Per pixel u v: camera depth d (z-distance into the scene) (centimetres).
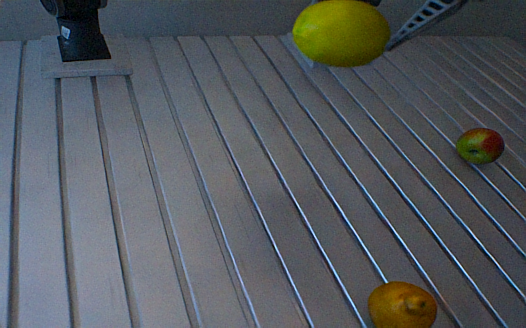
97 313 39.4
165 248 45.9
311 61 79.7
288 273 46.1
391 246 51.2
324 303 44.0
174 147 57.9
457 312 45.7
